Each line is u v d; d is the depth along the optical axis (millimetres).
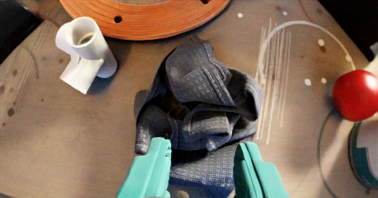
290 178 230
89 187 216
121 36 236
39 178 213
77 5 244
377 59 279
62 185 214
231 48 264
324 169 234
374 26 235
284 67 262
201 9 250
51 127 228
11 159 215
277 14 281
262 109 248
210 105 196
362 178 222
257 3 283
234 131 211
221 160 192
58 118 231
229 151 199
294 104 252
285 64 263
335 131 247
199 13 250
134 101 219
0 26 214
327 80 263
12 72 240
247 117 203
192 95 182
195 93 181
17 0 229
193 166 193
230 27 271
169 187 222
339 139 244
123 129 233
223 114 191
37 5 265
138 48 257
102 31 236
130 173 93
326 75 264
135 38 238
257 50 265
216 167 188
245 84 187
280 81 257
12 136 222
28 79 239
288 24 278
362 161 216
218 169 186
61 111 233
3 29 217
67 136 227
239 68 258
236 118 202
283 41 271
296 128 245
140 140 190
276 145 239
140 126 198
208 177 184
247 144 121
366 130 219
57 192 212
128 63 251
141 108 210
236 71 202
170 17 246
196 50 207
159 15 246
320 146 241
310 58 268
